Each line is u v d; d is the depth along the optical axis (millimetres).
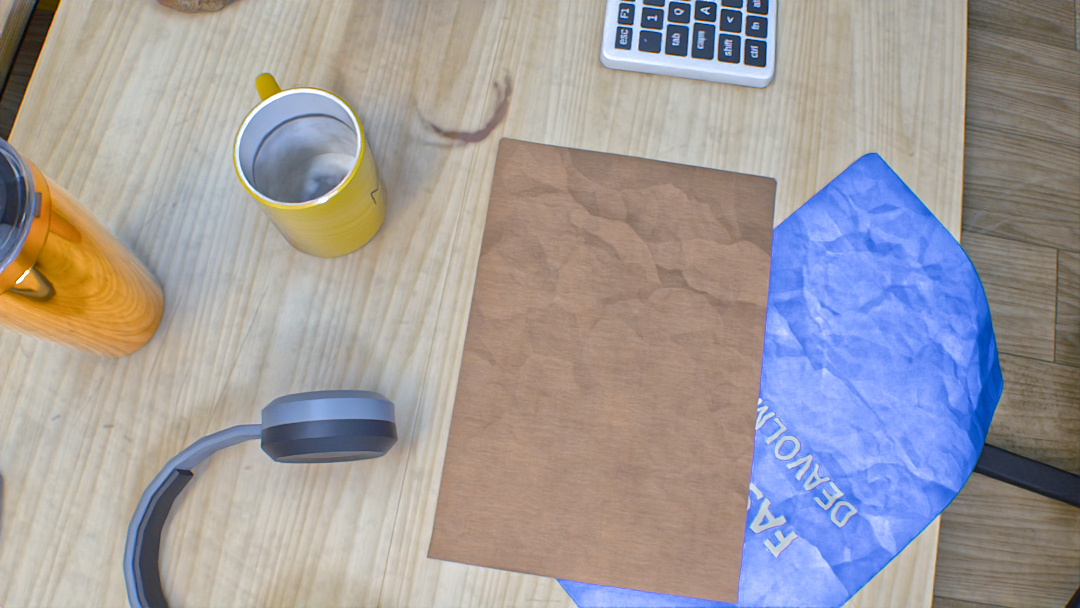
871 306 595
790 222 609
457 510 563
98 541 560
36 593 552
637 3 637
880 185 615
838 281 599
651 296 597
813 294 597
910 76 639
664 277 600
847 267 602
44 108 637
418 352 590
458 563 557
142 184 621
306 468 572
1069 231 1368
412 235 610
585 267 602
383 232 611
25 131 632
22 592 552
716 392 580
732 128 628
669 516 561
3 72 643
